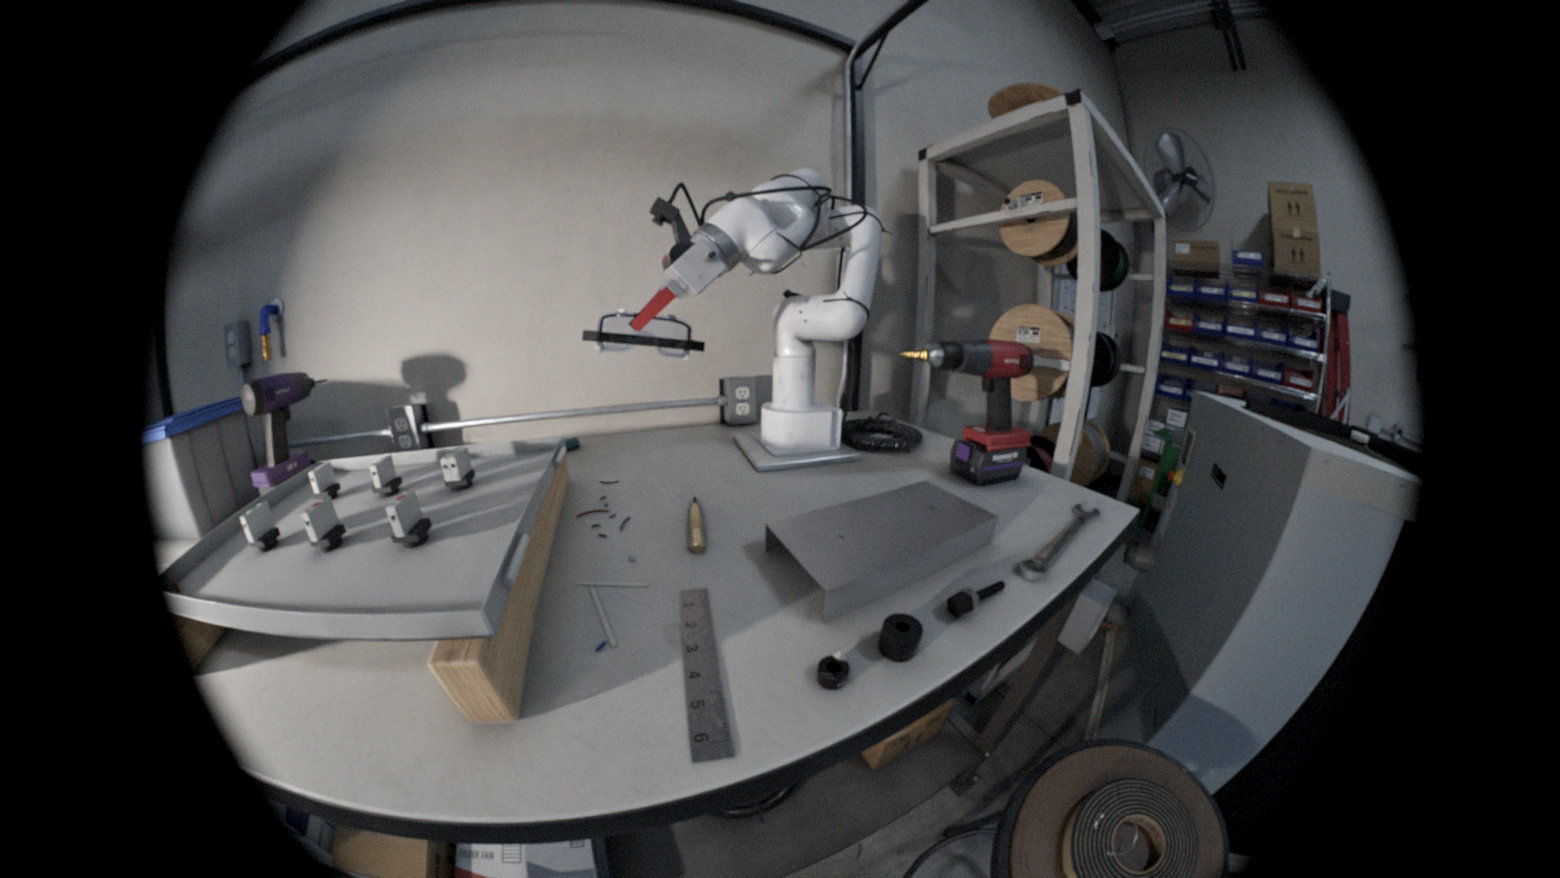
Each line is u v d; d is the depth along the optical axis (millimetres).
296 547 155
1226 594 349
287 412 288
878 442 683
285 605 99
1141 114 1544
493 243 604
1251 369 1171
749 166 796
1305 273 650
